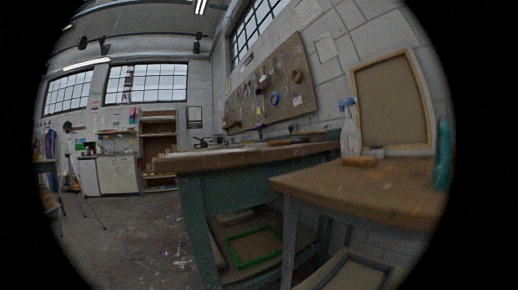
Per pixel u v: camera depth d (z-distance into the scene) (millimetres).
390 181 176
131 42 2554
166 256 808
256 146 833
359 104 530
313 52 784
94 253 513
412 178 145
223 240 812
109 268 455
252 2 1604
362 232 518
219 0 2504
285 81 1044
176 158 329
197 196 375
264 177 502
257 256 626
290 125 1031
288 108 1050
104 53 2157
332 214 221
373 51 426
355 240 545
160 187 2737
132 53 2601
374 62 426
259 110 1448
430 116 205
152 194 2390
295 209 344
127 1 1092
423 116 240
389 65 364
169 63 3179
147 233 1087
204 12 1476
